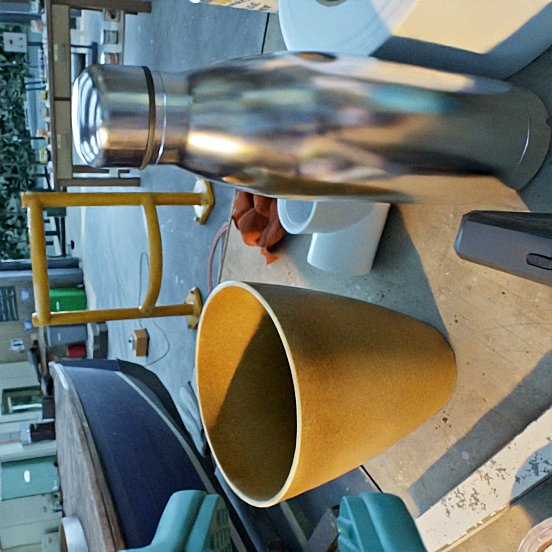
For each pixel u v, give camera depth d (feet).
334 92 0.568
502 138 0.656
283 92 0.561
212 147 0.592
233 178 0.640
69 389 5.777
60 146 11.758
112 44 11.235
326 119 0.574
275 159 0.602
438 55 0.692
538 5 0.608
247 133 0.576
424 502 1.062
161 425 5.574
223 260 2.118
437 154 0.640
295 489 0.777
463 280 0.911
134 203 7.895
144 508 3.746
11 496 24.796
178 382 11.037
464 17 0.616
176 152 0.600
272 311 0.756
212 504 0.263
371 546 0.200
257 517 6.273
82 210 27.997
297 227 1.065
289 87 0.562
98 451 4.407
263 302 0.780
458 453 0.958
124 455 4.404
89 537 3.972
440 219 0.951
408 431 0.886
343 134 0.587
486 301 0.865
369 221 1.037
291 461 1.044
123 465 4.242
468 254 0.619
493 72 0.743
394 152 0.620
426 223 0.989
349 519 0.233
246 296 1.014
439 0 0.587
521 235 0.541
